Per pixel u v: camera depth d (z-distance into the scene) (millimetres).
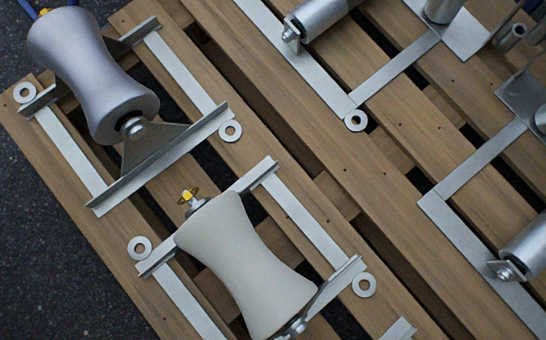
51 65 647
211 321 731
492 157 785
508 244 706
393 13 848
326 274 753
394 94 816
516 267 697
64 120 809
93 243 765
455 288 747
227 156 794
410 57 824
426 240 763
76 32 635
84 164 784
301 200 778
